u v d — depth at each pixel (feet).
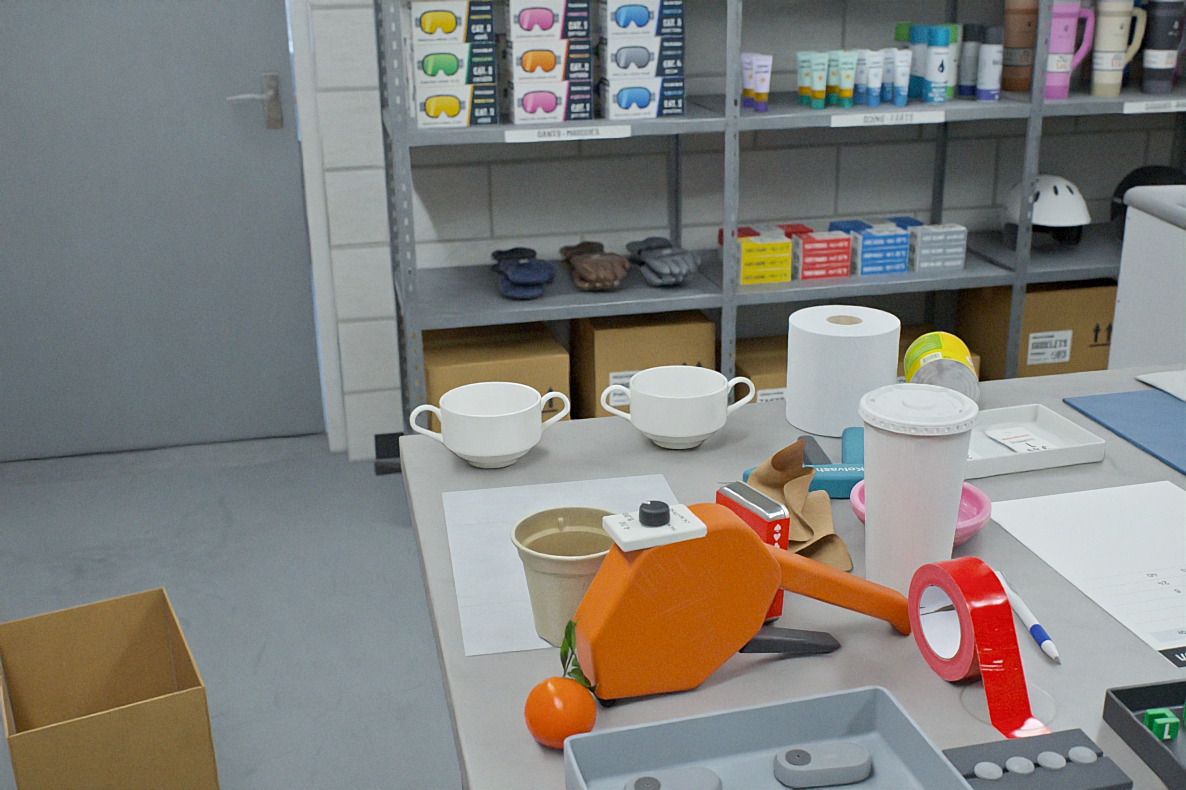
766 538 3.158
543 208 11.629
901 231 11.041
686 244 12.047
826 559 3.555
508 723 2.875
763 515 3.160
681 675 2.946
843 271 10.966
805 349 4.437
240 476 11.742
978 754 2.659
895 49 10.780
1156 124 12.708
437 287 10.886
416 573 9.878
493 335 11.103
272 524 10.756
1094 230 12.562
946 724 2.841
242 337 12.214
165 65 11.268
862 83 10.761
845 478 3.959
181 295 11.959
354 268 11.436
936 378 4.524
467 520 3.883
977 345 12.200
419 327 10.031
